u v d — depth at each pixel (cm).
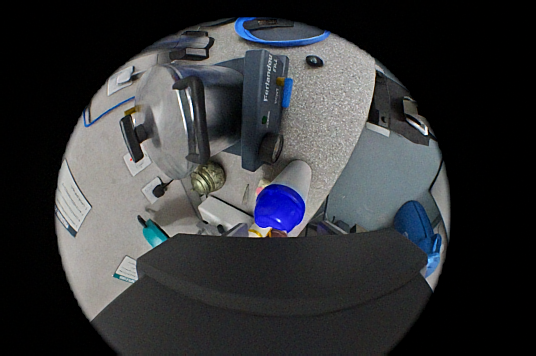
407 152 30.2
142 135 10.1
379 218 87.5
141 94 5.3
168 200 46.6
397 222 62.8
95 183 13.0
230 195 46.7
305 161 22.9
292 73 10.3
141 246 38.8
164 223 49.0
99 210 16.7
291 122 18.3
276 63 7.3
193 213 66.9
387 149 46.1
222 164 36.5
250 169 20.4
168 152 12.2
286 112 17.2
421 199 33.3
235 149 27.5
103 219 18.8
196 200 62.9
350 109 10.4
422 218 27.1
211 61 11.0
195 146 12.0
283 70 9.6
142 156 12.4
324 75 8.0
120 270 27.2
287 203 14.4
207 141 9.8
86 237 11.1
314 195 27.5
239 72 12.0
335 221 130.5
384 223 85.3
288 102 12.6
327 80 8.5
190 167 14.6
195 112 7.1
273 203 14.5
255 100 11.1
